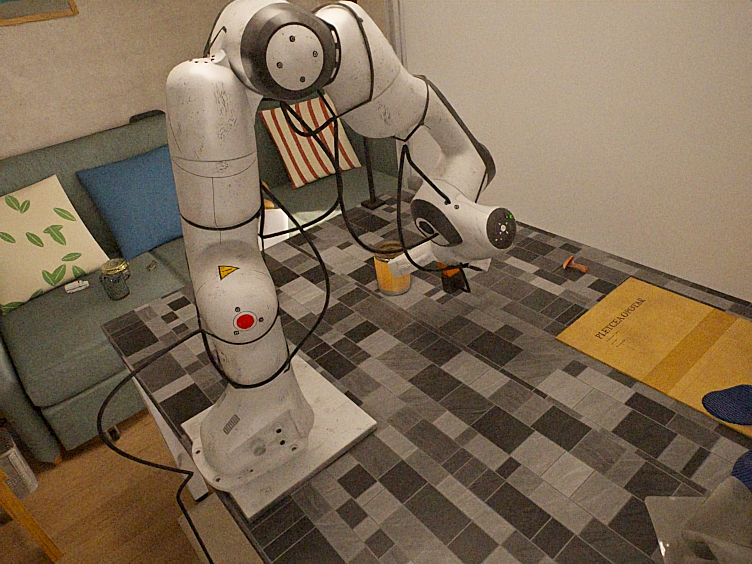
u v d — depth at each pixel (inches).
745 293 45.29
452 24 56.11
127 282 80.22
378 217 65.66
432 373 42.38
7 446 78.12
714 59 39.60
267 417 34.96
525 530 31.08
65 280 80.96
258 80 23.66
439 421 38.32
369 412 39.74
